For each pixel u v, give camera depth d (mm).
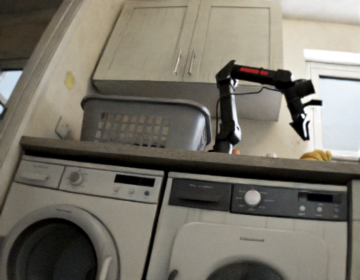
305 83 1121
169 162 1125
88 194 1128
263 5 1861
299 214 972
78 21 1576
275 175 1074
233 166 1066
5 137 1218
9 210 1141
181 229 973
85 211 1069
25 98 1305
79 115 1727
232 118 1199
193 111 1322
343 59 2043
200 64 1699
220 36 1784
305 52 2073
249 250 905
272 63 1622
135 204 1082
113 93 1850
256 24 1794
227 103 1243
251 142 1777
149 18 1960
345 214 944
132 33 1912
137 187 1107
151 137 1293
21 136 1249
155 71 1713
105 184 1131
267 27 1769
